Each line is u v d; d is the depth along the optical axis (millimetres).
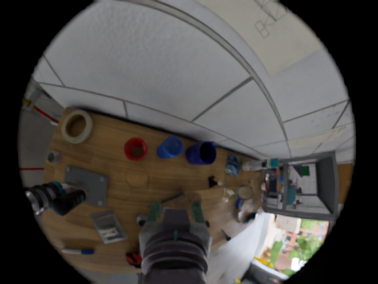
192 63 99
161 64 102
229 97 151
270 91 109
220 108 187
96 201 161
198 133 340
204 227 86
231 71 100
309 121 126
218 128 280
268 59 63
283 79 78
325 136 138
